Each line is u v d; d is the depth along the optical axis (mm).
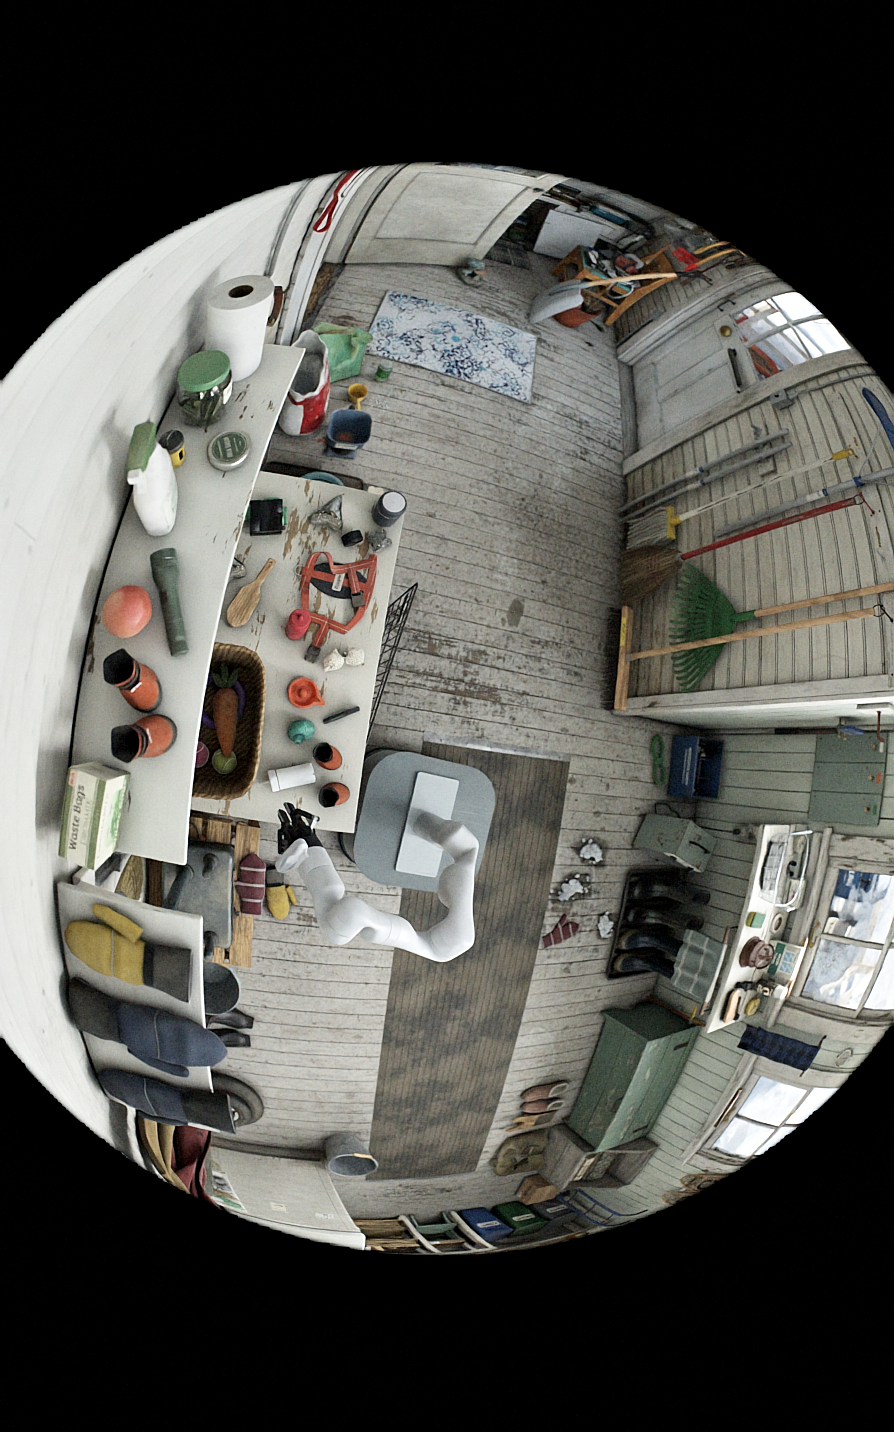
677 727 2652
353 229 1781
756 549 1722
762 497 1679
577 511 2503
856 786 1681
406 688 2192
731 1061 1835
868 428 1034
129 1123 635
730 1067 1818
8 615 397
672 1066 2094
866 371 843
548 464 2465
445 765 1913
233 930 1535
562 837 2402
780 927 1873
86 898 623
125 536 726
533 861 2348
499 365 2404
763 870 1810
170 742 727
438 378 2295
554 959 2376
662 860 2515
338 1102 1991
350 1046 2037
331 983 2034
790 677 1534
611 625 2407
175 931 669
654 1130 2045
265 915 1965
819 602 1381
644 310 2397
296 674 1428
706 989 1780
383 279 2218
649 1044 2029
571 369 2571
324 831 2062
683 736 2564
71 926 582
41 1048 352
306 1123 1924
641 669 2357
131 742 694
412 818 1856
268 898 1935
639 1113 2034
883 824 1495
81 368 339
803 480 1453
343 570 1473
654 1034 2120
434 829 1677
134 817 722
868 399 852
